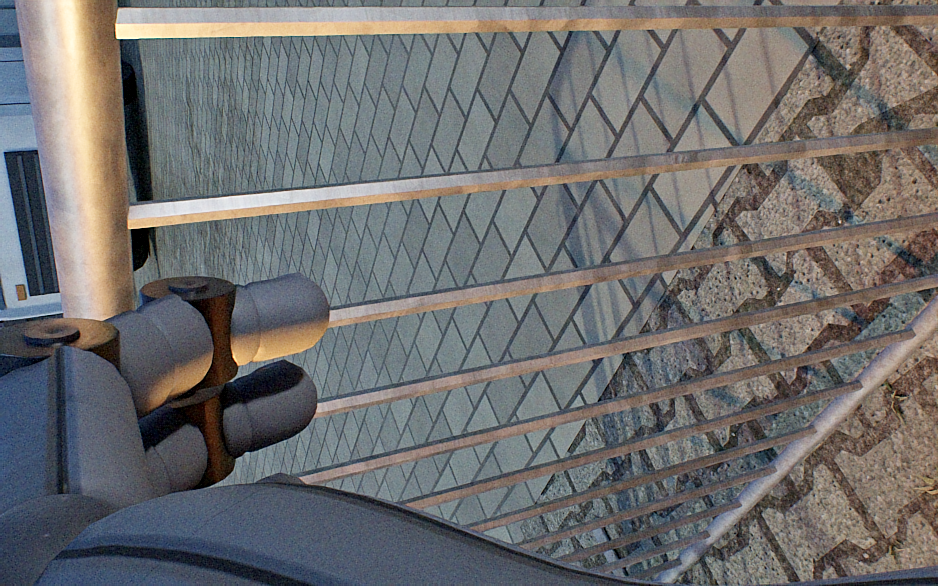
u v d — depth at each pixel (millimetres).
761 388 1549
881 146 679
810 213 1394
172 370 98
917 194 1218
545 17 444
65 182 396
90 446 65
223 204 461
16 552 52
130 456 67
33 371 81
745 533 1642
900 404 1293
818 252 1392
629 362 1905
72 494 58
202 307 106
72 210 408
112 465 63
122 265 452
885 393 1315
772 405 1093
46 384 78
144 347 94
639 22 472
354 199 493
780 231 1457
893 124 1238
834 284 1372
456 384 711
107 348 87
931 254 1213
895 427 1307
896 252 1262
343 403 670
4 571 51
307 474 748
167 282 112
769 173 1462
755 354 1552
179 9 368
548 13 446
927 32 1171
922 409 1260
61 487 59
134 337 94
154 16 363
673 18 479
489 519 1022
